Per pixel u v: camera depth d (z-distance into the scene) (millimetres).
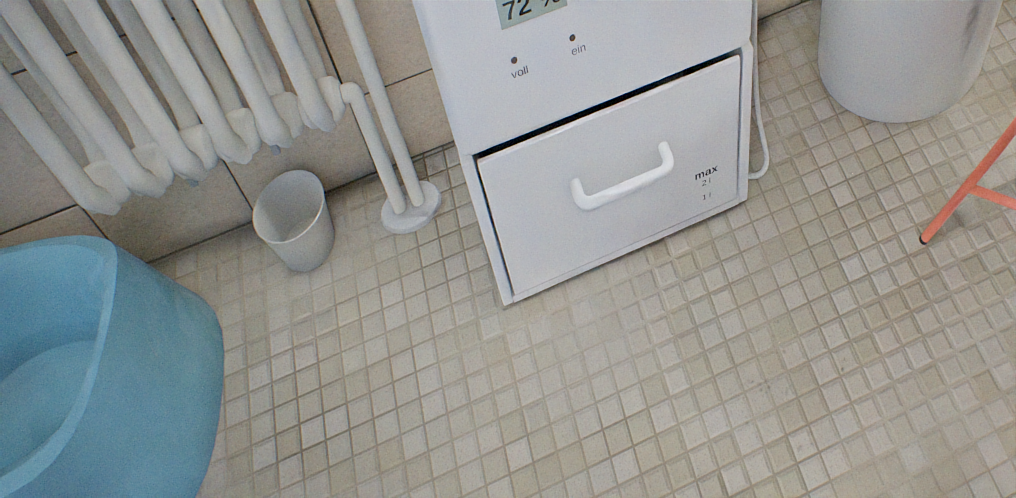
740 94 901
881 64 1014
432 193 1054
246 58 792
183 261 1028
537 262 938
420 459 897
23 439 893
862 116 1084
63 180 792
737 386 921
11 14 680
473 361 948
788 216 1023
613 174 895
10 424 902
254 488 889
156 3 726
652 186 933
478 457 895
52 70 722
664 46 808
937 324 947
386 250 1023
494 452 897
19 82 828
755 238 1010
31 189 905
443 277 1002
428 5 678
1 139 857
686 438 896
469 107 761
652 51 806
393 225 1033
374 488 884
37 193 911
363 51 874
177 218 1003
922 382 915
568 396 924
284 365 956
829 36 1052
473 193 831
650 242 998
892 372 922
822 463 877
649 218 968
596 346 951
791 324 954
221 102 880
